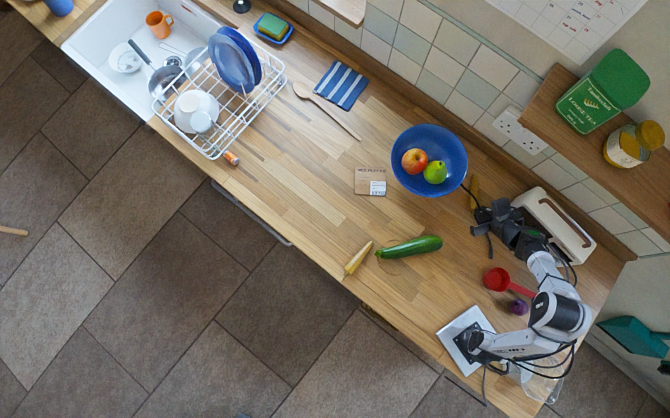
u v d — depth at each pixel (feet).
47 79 7.390
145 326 6.297
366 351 6.212
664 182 2.178
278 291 6.430
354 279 3.538
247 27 4.155
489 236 3.625
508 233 3.027
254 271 6.506
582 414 5.928
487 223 3.262
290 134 3.864
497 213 3.110
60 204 6.780
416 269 3.558
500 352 2.731
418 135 3.688
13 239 6.630
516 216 3.296
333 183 3.747
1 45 7.634
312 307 6.370
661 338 4.101
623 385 6.018
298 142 3.844
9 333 6.237
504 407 3.273
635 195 2.158
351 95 3.938
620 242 3.407
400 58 3.543
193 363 6.167
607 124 2.263
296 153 3.818
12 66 7.490
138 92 4.871
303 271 6.504
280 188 3.737
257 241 6.622
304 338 6.259
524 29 2.379
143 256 6.564
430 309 3.476
